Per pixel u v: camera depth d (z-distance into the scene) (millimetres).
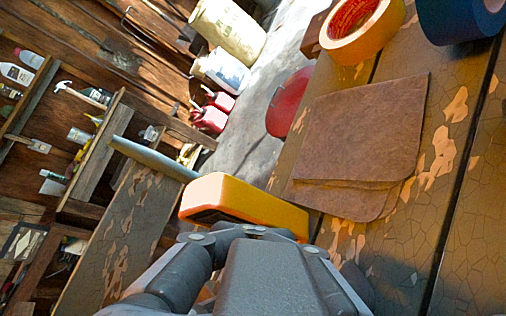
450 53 259
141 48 2072
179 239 112
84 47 2012
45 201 1976
